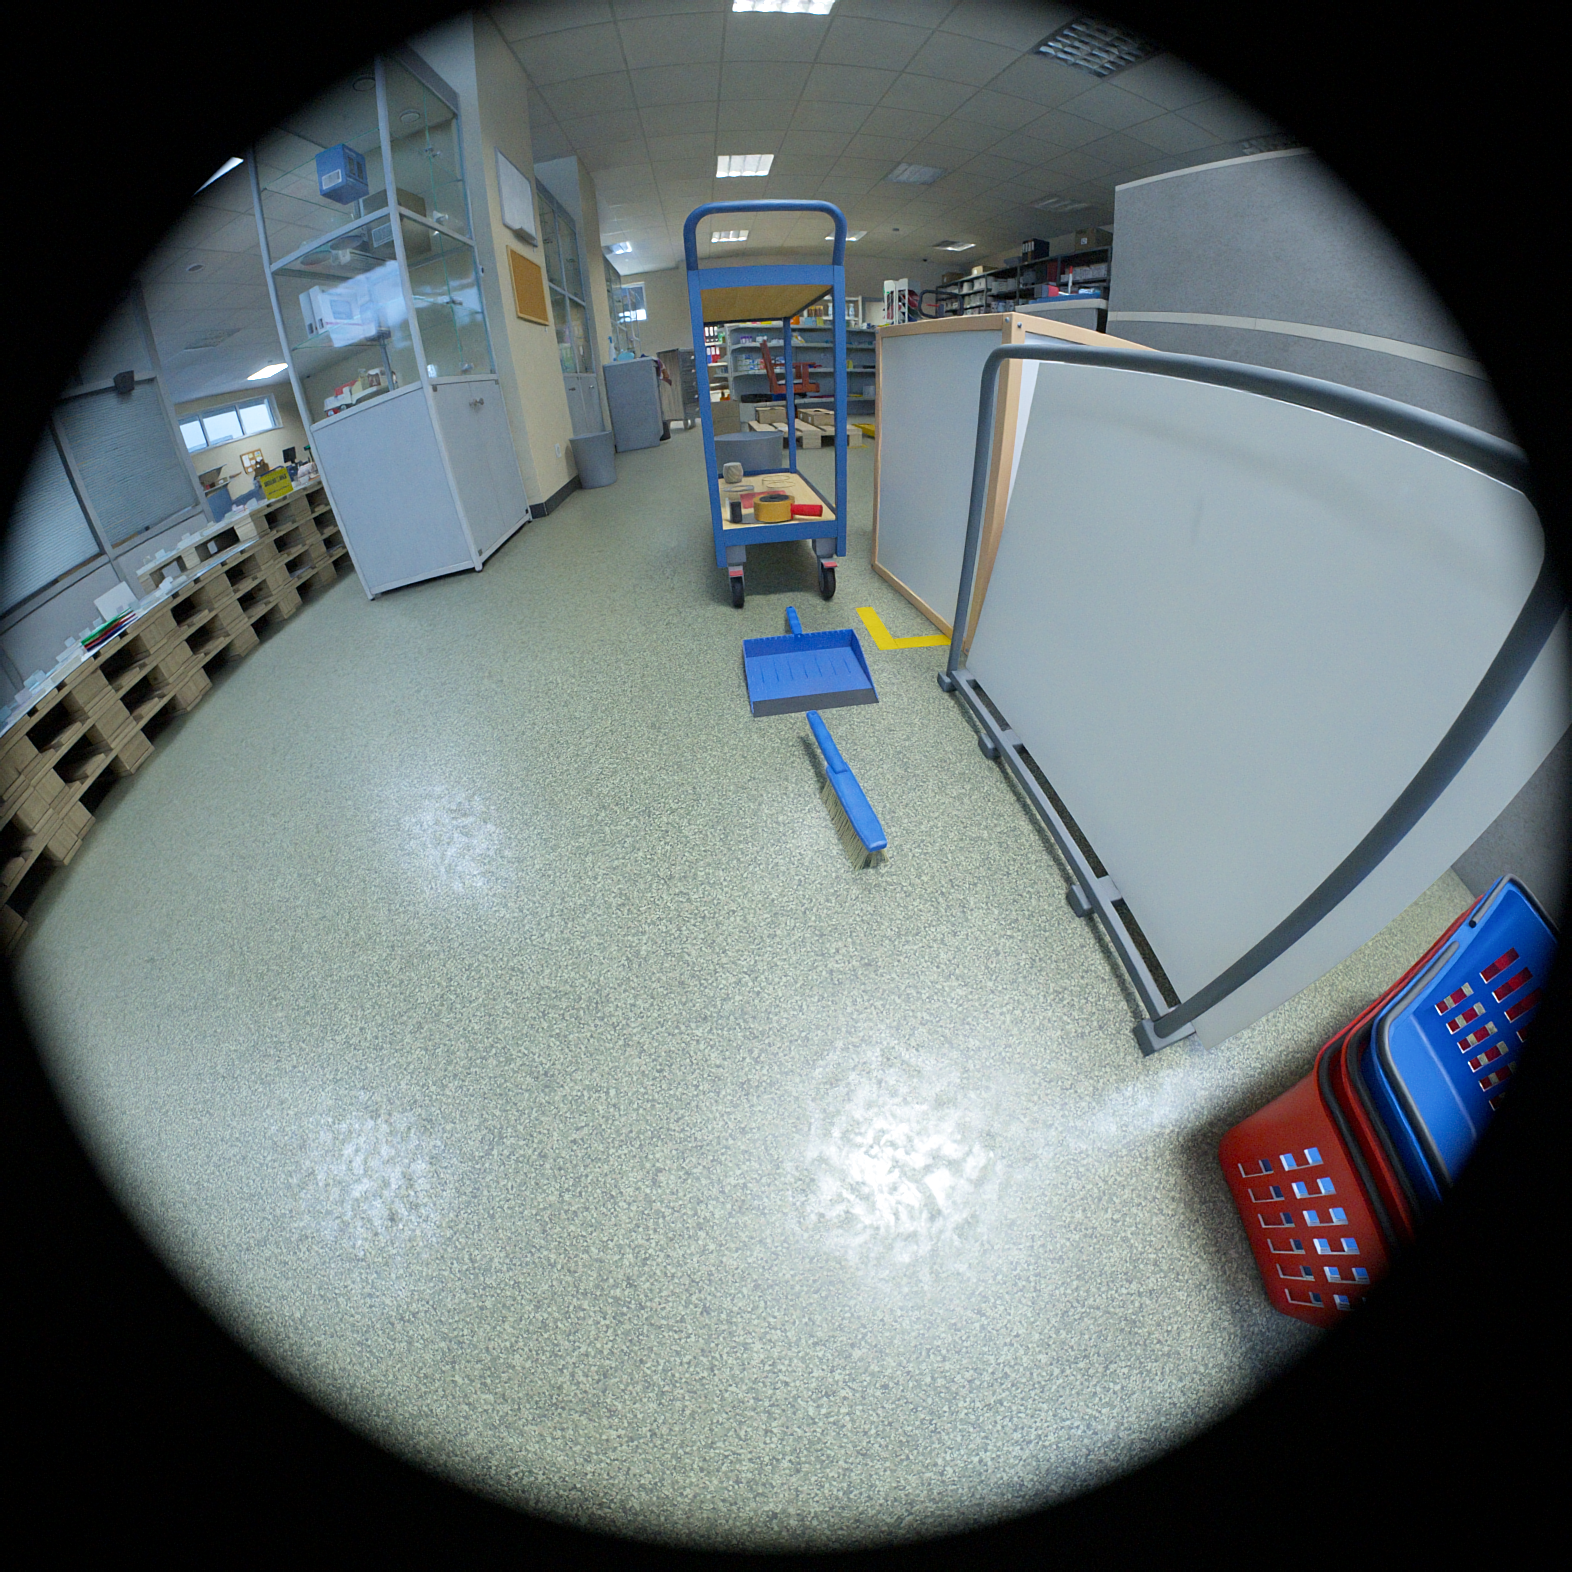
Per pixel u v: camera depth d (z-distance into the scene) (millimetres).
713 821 747
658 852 706
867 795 771
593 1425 190
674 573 1521
